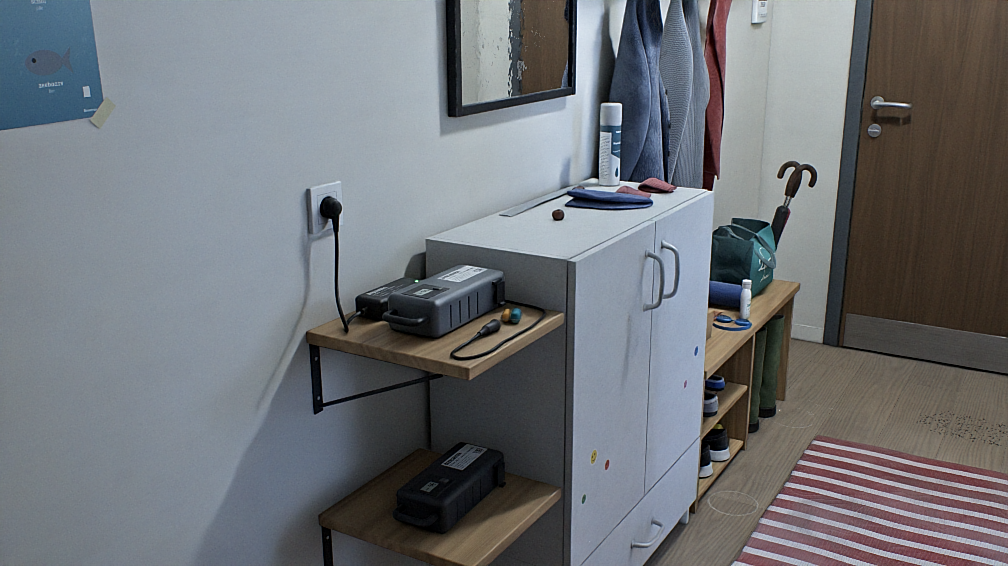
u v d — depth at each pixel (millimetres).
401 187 1965
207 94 1499
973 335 3882
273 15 1594
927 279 3921
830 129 3985
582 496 2050
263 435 1721
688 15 2872
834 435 3349
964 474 3057
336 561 1961
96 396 1404
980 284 3823
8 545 1317
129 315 1433
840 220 4043
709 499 2930
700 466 2981
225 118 1537
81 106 1314
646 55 2616
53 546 1378
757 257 3280
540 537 2075
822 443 3272
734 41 3619
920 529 2752
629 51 2604
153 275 1460
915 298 3964
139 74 1387
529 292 1931
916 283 3947
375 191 1894
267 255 1663
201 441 1594
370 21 1807
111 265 1393
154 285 1465
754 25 3798
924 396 3668
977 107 3671
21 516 1327
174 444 1545
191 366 1552
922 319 3971
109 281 1394
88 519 1424
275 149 1643
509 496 1950
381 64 1853
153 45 1400
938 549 2653
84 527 1419
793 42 3974
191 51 1460
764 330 3264
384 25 1843
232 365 1630
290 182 1686
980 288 3826
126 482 1474
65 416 1364
